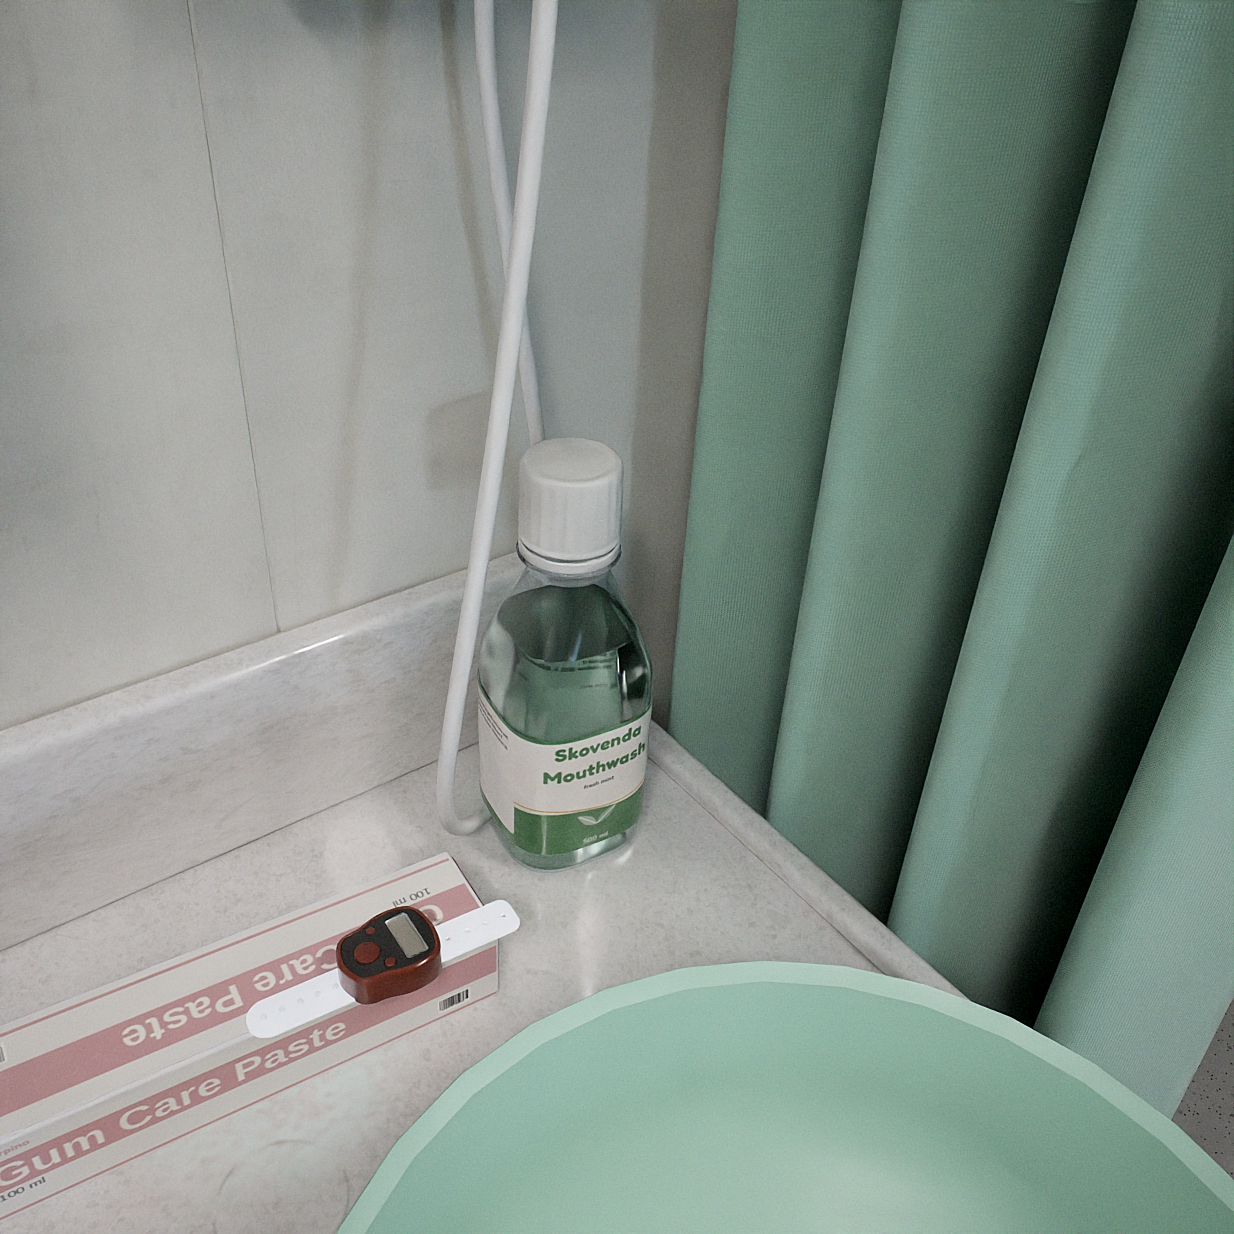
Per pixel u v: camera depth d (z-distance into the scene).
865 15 0.412
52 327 0.371
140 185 0.366
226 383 0.415
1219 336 0.364
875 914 0.627
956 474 0.454
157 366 0.397
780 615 0.568
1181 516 0.427
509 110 0.428
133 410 0.400
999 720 0.430
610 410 0.532
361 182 0.408
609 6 0.432
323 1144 0.402
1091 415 0.358
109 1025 0.391
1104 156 0.319
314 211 0.403
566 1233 0.356
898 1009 0.356
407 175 0.417
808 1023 0.365
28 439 0.384
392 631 0.494
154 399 0.402
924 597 0.487
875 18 0.415
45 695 0.434
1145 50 0.301
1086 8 0.364
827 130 0.432
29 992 0.444
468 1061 0.430
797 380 0.491
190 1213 0.382
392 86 0.398
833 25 0.410
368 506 0.478
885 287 0.396
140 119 0.357
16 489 0.390
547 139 0.444
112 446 0.402
